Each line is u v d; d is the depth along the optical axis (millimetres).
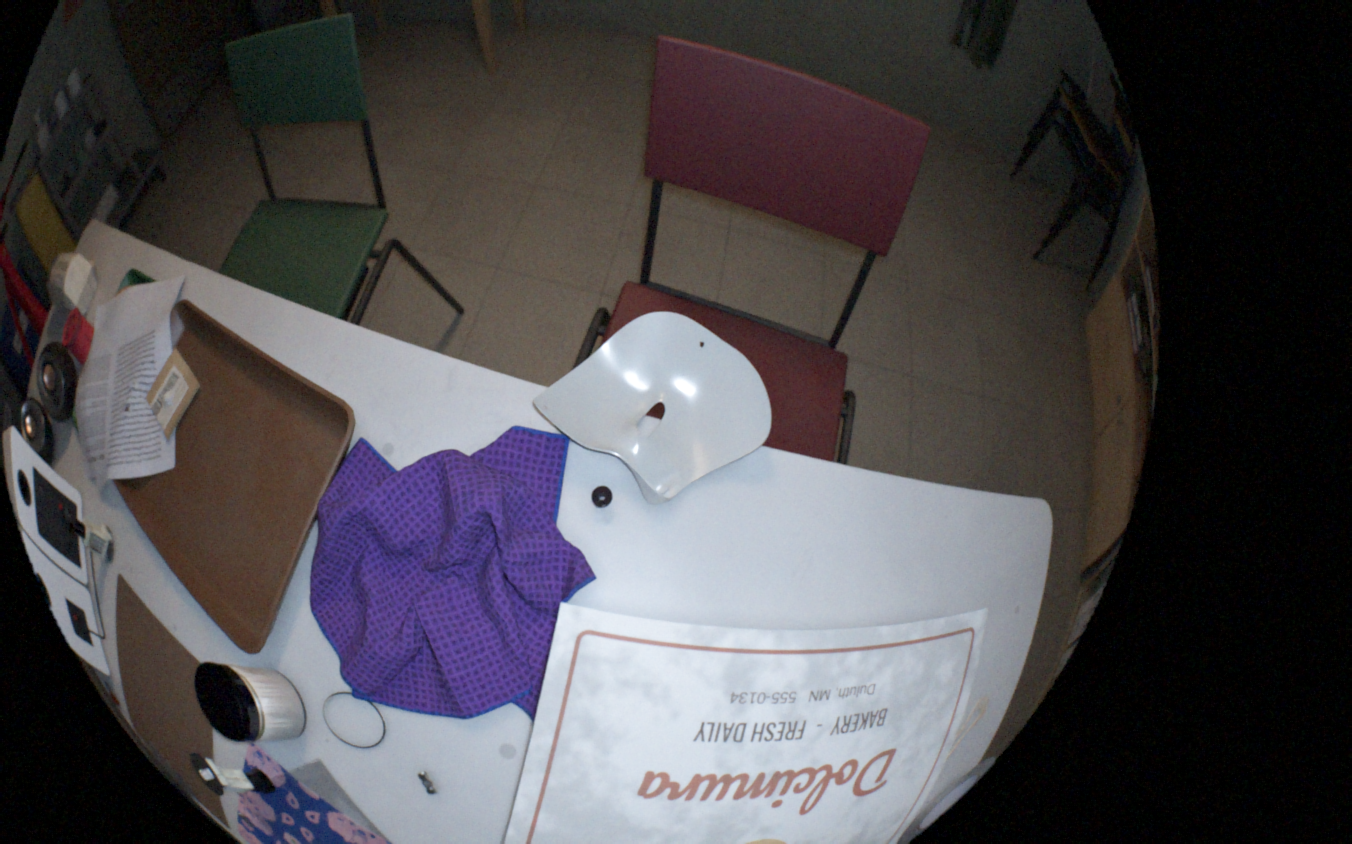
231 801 212
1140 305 609
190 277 572
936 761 176
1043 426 1031
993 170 1583
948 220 1453
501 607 344
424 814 266
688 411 439
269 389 476
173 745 229
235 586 369
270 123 905
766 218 1488
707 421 430
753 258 1418
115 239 655
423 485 392
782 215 675
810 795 203
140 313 508
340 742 300
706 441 422
